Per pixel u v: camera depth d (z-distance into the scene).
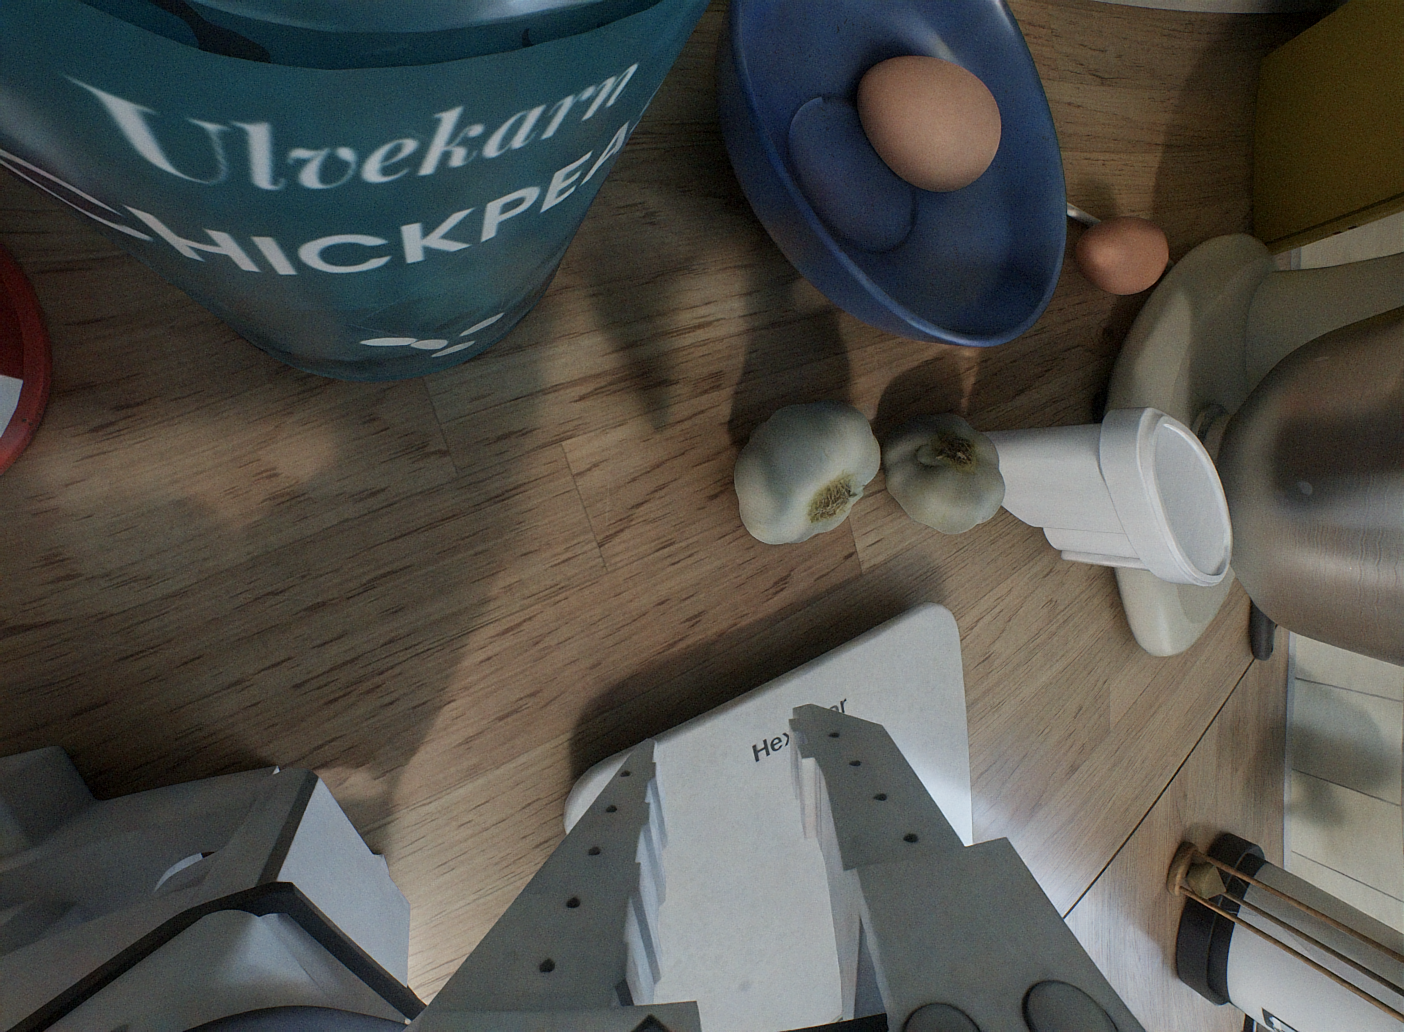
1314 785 0.570
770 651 0.194
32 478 0.103
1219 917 0.444
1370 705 0.506
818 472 0.151
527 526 0.156
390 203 0.052
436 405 0.143
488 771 0.156
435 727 0.149
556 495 0.159
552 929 0.058
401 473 0.140
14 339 0.095
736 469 0.161
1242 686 0.471
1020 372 0.245
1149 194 0.307
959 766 0.221
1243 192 0.379
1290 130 0.365
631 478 0.168
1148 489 0.157
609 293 0.160
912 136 0.155
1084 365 0.273
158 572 0.115
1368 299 0.276
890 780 0.078
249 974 0.056
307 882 0.080
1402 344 0.188
